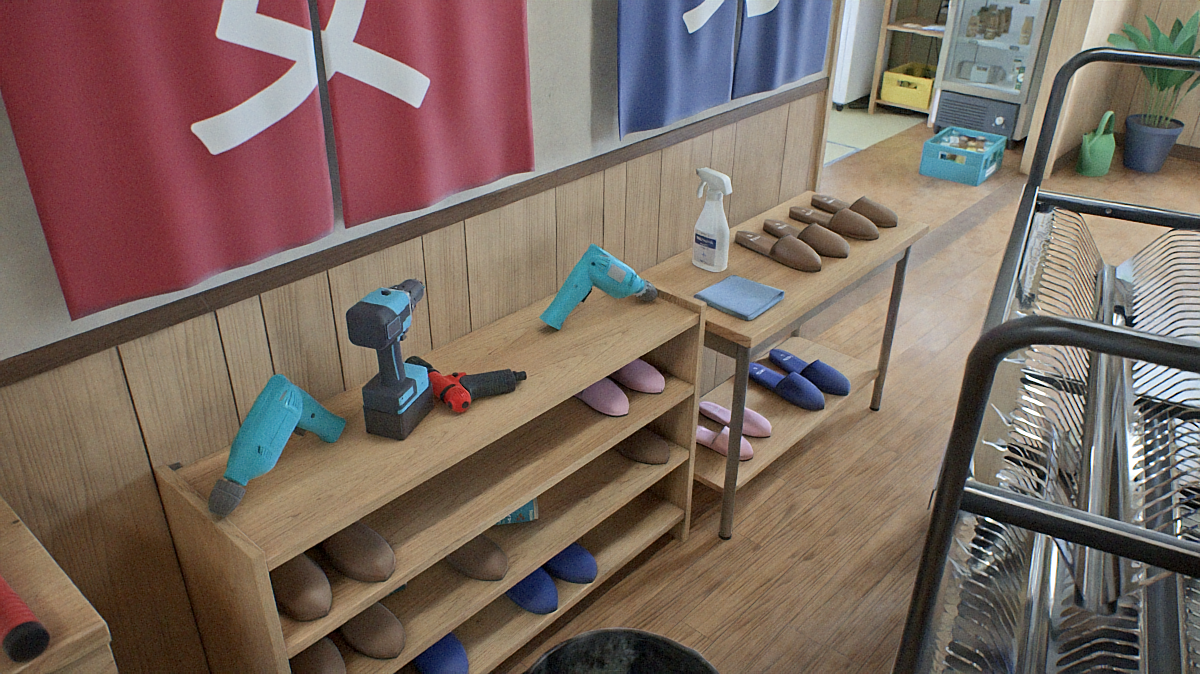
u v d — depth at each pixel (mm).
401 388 1528
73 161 1156
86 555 1419
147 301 1352
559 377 1733
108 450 1387
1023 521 1073
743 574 2182
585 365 1772
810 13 2320
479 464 1792
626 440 2102
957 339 3177
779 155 2573
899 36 5686
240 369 1509
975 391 955
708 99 2127
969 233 3989
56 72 1105
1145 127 4580
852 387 2642
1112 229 4045
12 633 966
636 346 1837
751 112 2377
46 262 1229
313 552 1575
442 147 1581
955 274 3630
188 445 1486
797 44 2316
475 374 1673
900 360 3051
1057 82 1920
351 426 1588
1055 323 860
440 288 1782
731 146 2375
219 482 1342
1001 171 4695
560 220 1976
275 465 1491
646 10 1865
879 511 2386
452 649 1800
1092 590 1132
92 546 1421
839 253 2303
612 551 2102
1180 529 1698
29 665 980
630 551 2103
